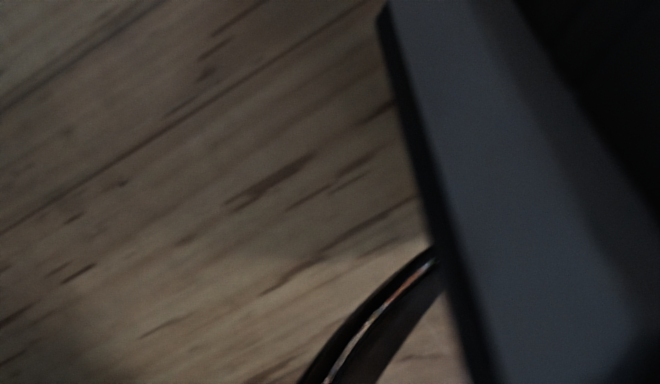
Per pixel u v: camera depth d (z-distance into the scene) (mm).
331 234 85
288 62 78
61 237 89
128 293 91
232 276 89
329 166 82
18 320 95
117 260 90
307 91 79
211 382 95
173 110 82
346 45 77
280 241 86
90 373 97
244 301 90
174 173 85
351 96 79
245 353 93
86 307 93
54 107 83
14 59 82
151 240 88
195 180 85
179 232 87
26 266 92
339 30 76
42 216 89
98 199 87
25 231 90
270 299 89
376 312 72
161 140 83
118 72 81
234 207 85
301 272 88
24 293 93
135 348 94
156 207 86
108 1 78
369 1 75
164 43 79
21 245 91
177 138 83
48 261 91
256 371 94
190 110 81
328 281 88
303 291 88
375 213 84
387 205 83
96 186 86
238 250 87
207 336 93
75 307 93
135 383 97
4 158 86
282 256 87
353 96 79
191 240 88
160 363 95
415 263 75
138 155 84
